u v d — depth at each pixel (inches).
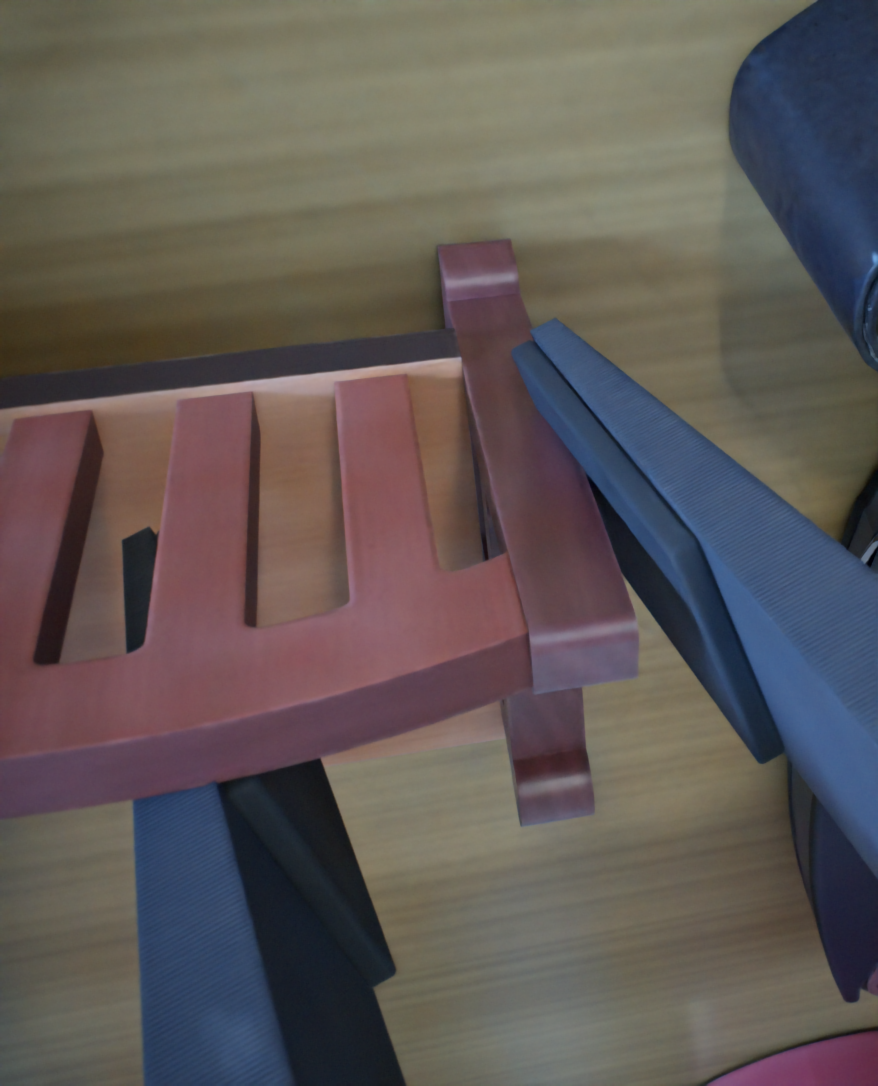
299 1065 2.95
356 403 4.92
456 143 5.51
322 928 3.86
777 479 7.17
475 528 5.52
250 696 3.58
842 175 5.06
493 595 3.93
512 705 5.40
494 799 8.57
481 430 4.71
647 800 8.92
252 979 3.07
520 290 6.05
